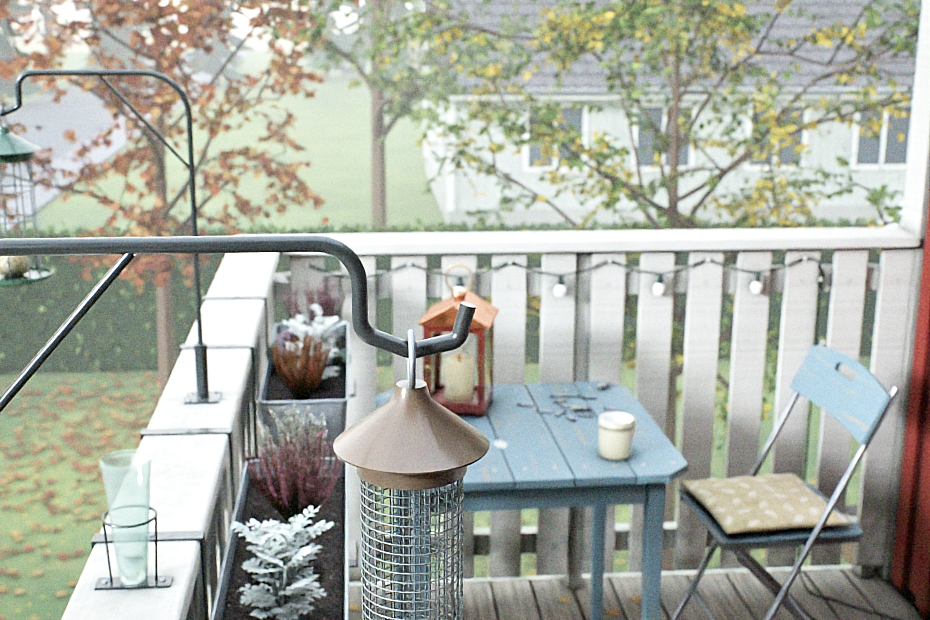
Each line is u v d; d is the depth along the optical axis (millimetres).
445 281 3254
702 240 3594
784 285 3688
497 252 3555
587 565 3848
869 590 3883
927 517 3643
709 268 3640
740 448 3792
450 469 728
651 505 2955
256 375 2903
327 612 1701
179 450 1959
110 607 1469
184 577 1544
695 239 3594
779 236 3632
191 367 2378
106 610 1462
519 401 3374
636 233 3664
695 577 3593
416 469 723
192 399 2185
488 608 3759
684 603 3604
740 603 3797
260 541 1594
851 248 3661
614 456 2959
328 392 2607
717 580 3942
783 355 3728
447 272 3246
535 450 3023
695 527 3846
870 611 3742
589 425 3195
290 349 2477
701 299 3662
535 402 3368
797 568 3158
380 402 3361
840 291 3692
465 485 2828
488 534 3816
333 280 3575
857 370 3226
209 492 1801
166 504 1758
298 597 1678
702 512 3322
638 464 2939
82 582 1530
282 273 3585
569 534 3840
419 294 3586
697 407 3747
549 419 3237
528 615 3719
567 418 3245
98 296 726
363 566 778
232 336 2586
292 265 3533
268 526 1661
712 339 3696
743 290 3666
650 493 2947
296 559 1643
